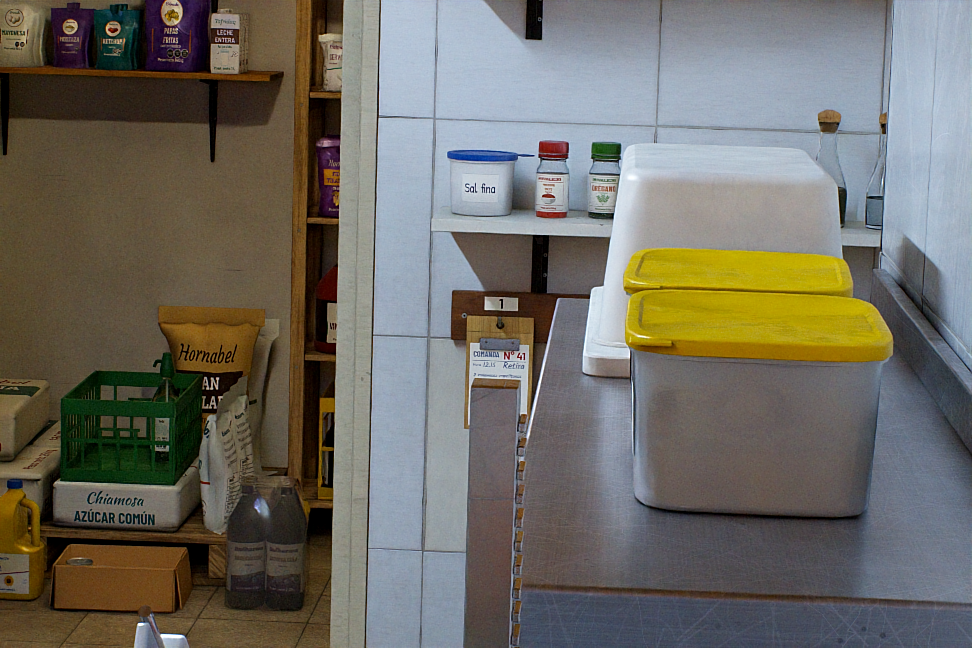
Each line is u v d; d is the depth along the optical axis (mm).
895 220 2080
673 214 1764
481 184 3564
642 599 1144
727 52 3658
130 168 7939
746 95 3665
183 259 7970
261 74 7620
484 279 3726
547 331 3713
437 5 3674
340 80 7474
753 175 1766
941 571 1195
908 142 2005
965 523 1301
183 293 7986
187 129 7910
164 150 7924
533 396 3747
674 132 3679
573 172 3696
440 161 3705
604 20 3662
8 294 8021
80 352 8033
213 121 7885
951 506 1342
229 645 6468
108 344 8024
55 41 7699
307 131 7478
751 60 3657
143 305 7999
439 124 3697
